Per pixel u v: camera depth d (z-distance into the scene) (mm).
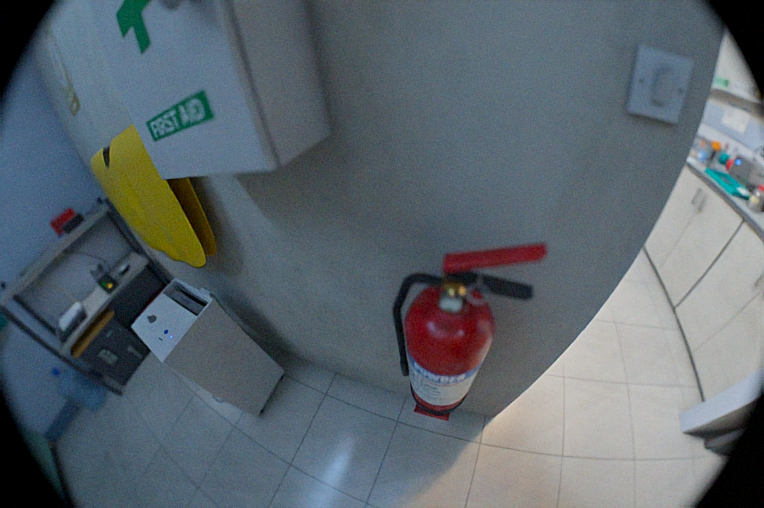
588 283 339
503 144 268
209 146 252
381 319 653
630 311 1160
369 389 1165
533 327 459
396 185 366
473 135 276
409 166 337
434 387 396
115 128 568
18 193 644
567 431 812
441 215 371
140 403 1091
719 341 591
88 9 263
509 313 458
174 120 242
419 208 378
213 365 806
